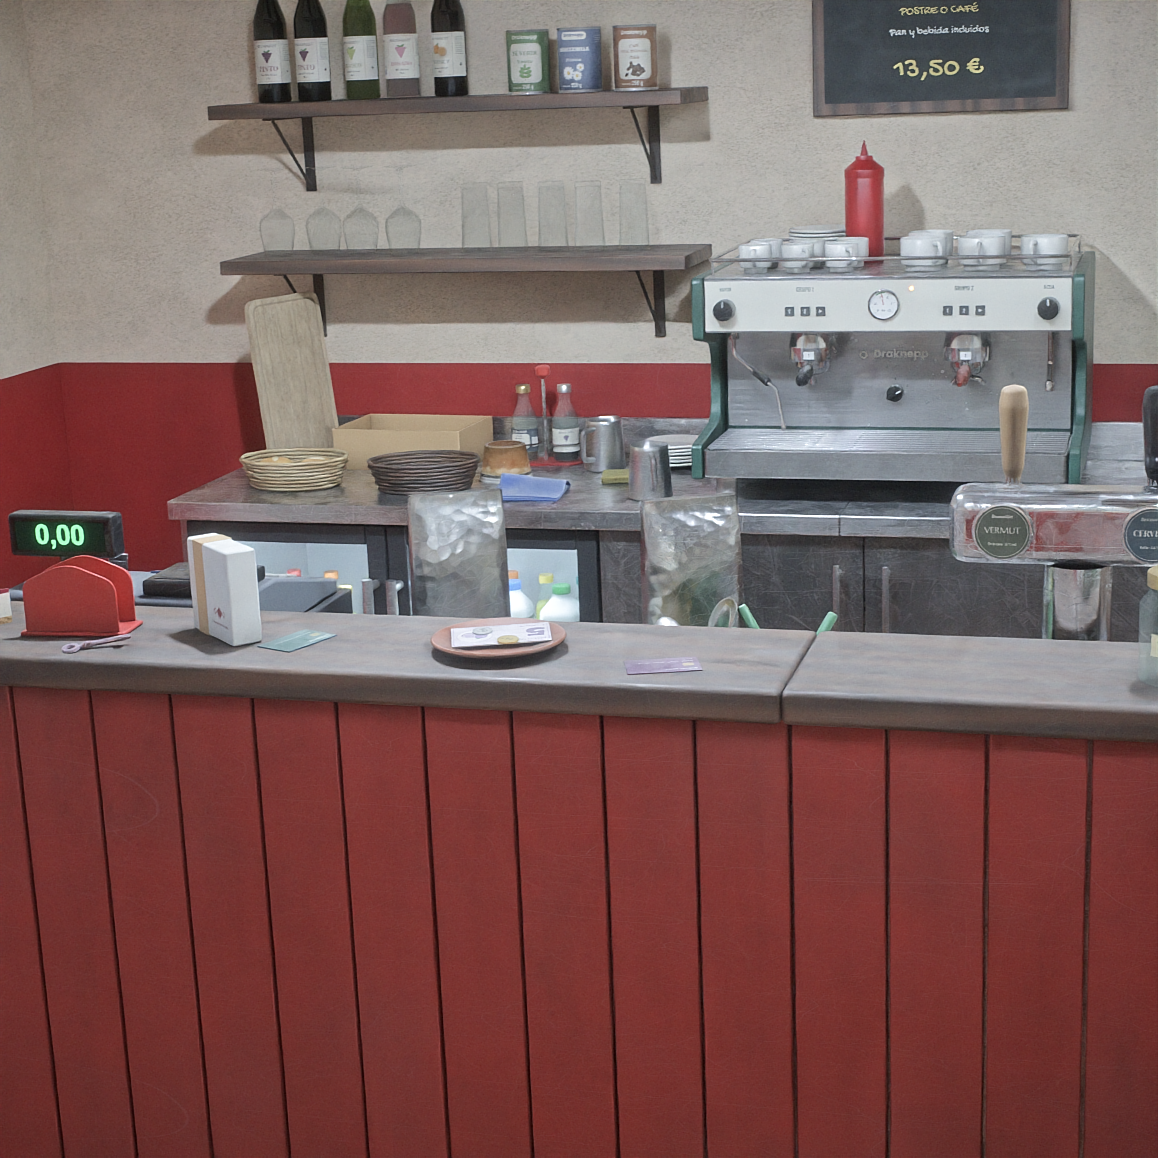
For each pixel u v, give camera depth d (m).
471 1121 2.570
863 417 4.154
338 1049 2.597
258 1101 2.649
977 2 4.180
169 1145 2.705
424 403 4.750
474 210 4.604
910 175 4.327
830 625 2.633
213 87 4.700
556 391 4.656
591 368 4.621
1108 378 4.319
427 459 4.393
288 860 2.549
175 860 2.593
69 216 4.877
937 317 3.898
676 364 4.565
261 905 2.575
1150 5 4.118
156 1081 2.685
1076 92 4.197
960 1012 2.355
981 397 4.080
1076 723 2.184
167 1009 2.652
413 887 2.509
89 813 2.611
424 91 4.567
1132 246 4.241
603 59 4.442
